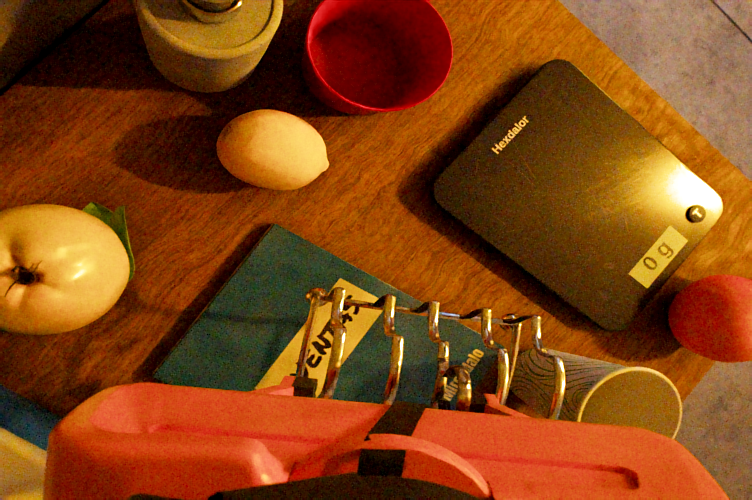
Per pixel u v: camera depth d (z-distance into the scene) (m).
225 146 0.366
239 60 0.323
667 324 0.529
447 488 0.124
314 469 0.161
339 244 0.440
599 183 0.478
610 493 0.166
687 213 0.503
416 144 0.451
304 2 0.419
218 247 0.416
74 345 0.394
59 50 0.379
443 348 0.282
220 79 0.362
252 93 0.414
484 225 0.452
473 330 0.464
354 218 0.442
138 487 0.154
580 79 0.466
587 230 0.478
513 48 0.467
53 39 0.376
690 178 0.502
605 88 0.493
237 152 0.362
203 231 0.412
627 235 0.489
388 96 0.439
